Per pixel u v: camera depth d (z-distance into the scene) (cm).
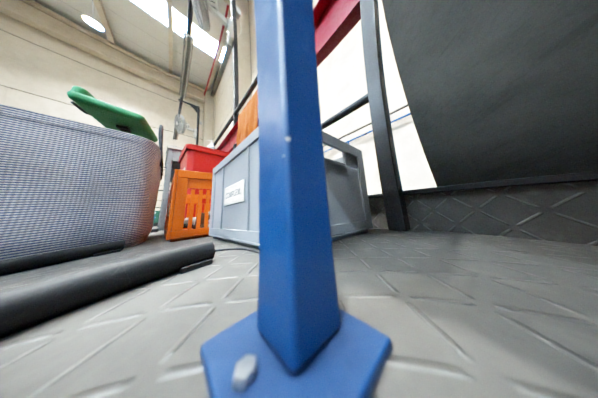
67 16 819.8
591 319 10.6
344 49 277.0
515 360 7.3
